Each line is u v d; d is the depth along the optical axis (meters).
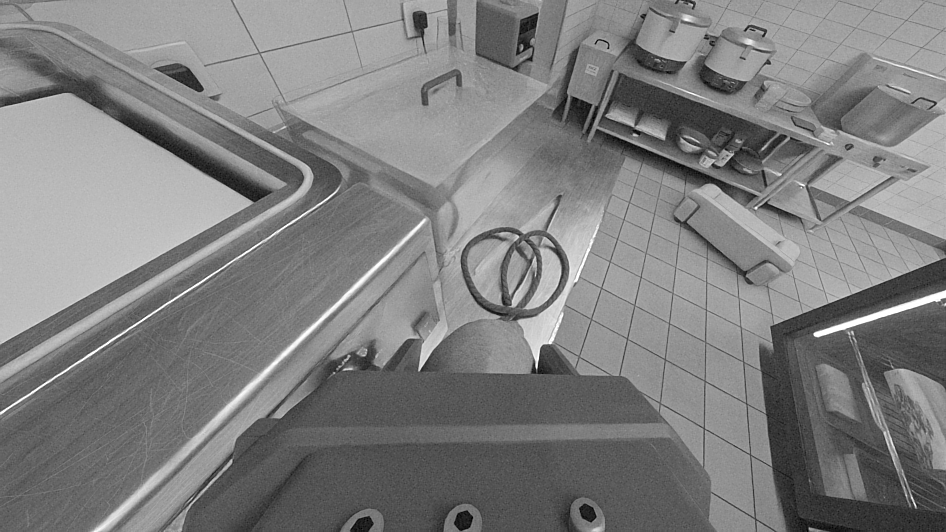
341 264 0.179
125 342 0.135
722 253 1.905
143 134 0.318
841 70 1.989
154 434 0.117
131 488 0.107
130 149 0.265
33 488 0.103
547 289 0.518
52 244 0.201
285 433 0.056
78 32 0.288
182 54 0.417
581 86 2.322
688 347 1.421
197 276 0.159
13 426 0.112
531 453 0.061
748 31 1.836
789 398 1.182
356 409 0.064
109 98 0.285
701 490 0.072
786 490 1.106
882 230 2.449
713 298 1.647
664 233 1.930
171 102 0.246
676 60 1.945
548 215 0.641
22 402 0.118
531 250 0.569
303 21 0.545
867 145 1.732
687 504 0.054
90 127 0.274
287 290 0.163
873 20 1.785
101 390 0.123
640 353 1.356
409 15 0.739
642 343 1.391
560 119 2.698
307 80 0.598
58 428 0.113
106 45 0.282
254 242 0.178
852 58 1.929
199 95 0.259
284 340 0.147
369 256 0.186
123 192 0.236
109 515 0.102
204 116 0.242
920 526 0.717
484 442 0.062
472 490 0.051
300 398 0.165
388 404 0.067
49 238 0.203
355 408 0.065
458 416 0.066
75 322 0.136
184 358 0.135
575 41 2.243
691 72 2.175
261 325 0.149
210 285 0.157
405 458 0.056
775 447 1.197
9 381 0.119
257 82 0.523
